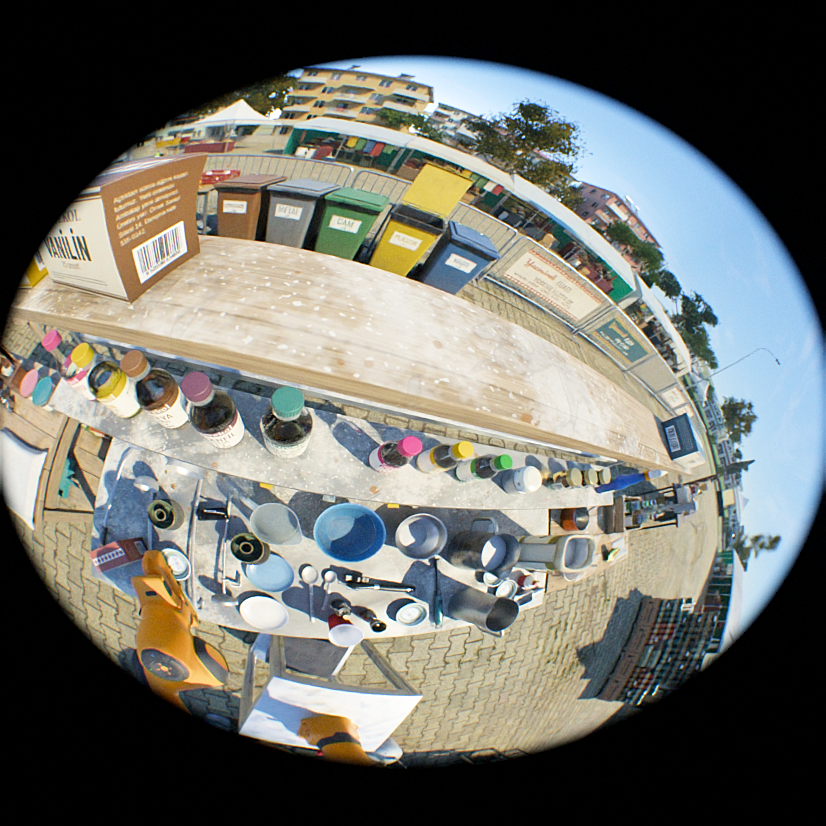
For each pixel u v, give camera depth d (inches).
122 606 15.69
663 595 95.19
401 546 24.59
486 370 6.28
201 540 16.74
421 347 5.67
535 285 127.70
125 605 16.42
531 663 44.78
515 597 25.92
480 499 18.27
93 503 20.99
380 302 5.85
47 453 9.41
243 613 14.32
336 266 5.89
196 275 3.97
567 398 7.58
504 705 30.81
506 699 32.88
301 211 59.81
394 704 12.29
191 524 16.98
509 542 25.51
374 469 15.59
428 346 5.78
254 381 13.79
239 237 65.78
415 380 5.17
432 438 18.93
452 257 79.41
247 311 4.22
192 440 11.77
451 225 75.15
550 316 157.72
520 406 6.24
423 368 5.41
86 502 19.92
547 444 21.45
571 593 65.28
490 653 44.44
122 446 15.90
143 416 10.53
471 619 19.51
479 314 7.48
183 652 3.96
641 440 9.91
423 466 16.43
